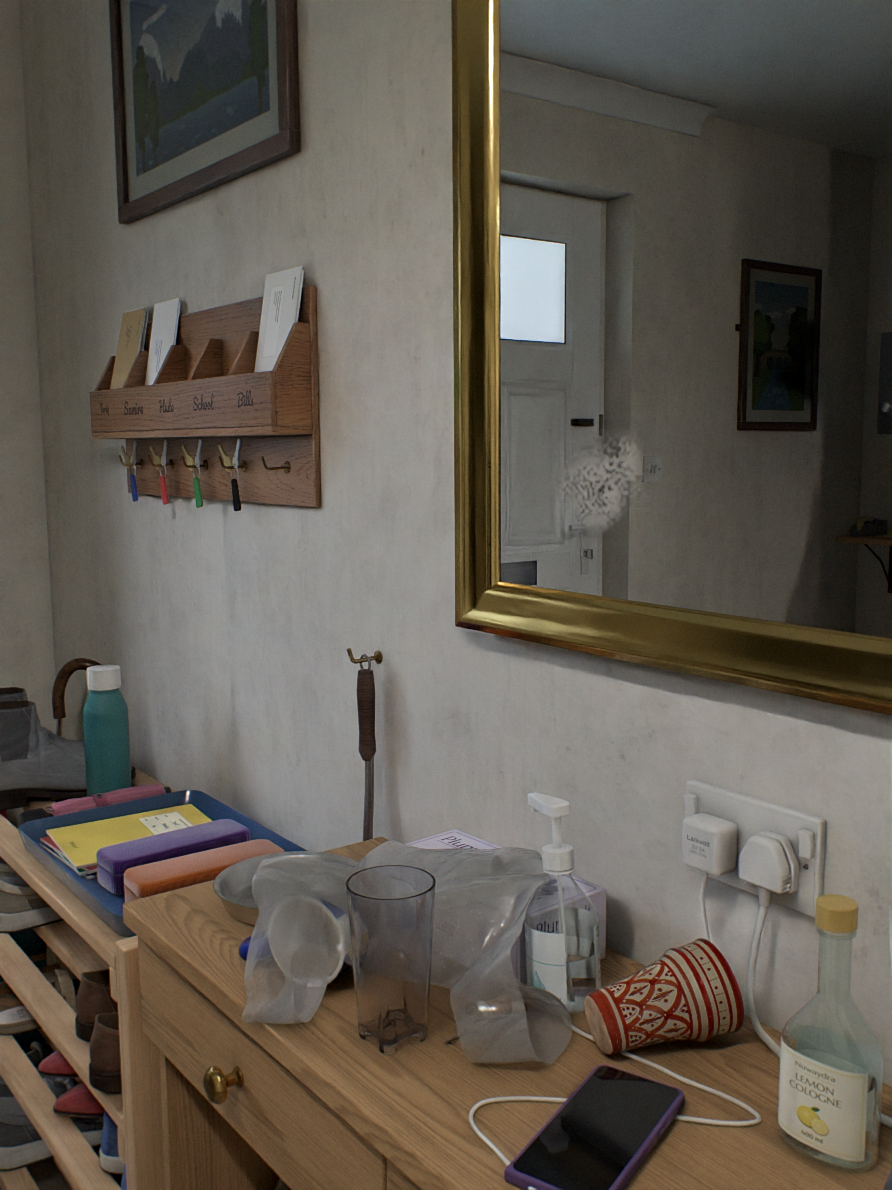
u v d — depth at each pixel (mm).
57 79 2232
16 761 1891
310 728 1633
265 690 1737
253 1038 1009
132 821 1759
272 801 1750
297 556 1621
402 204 1344
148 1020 1253
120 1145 1386
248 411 1544
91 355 2211
